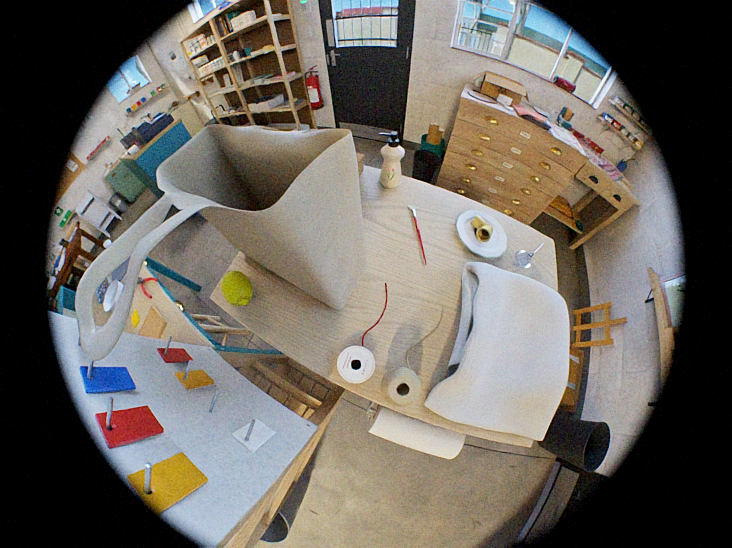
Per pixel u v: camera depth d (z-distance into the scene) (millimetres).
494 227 483
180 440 109
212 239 1518
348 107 1754
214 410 196
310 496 702
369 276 443
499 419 286
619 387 497
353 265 356
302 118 2051
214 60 1153
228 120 2312
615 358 615
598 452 380
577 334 983
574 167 739
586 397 710
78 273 1043
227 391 266
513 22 500
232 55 1167
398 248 472
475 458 770
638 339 486
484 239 460
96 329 82
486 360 307
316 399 509
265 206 426
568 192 1322
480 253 443
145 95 1425
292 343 382
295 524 590
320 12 822
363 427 911
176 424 124
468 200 542
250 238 292
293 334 391
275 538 354
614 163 776
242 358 488
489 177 1195
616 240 832
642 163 508
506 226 498
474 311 325
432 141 1537
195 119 2396
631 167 629
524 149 875
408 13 717
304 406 486
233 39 1069
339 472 785
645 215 543
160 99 1733
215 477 97
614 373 578
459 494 667
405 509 653
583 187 1166
